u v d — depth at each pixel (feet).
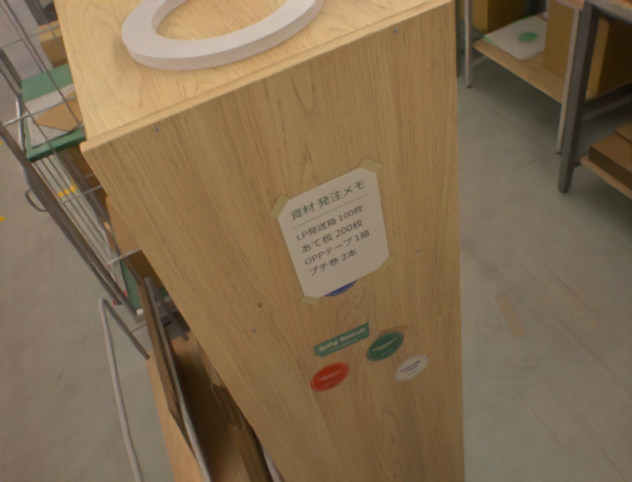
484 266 7.391
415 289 3.213
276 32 2.139
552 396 6.042
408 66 2.245
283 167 2.300
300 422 3.598
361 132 2.354
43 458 6.721
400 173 2.594
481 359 6.496
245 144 2.159
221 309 2.665
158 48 2.229
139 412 6.896
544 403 6.007
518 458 5.678
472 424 6.003
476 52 10.923
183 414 5.059
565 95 7.830
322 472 4.171
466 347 6.637
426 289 3.258
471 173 8.640
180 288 2.477
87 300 8.379
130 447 4.953
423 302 3.328
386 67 2.206
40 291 8.709
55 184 10.634
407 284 3.152
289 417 3.508
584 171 8.208
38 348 7.921
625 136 7.346
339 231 2.660
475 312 6.940
